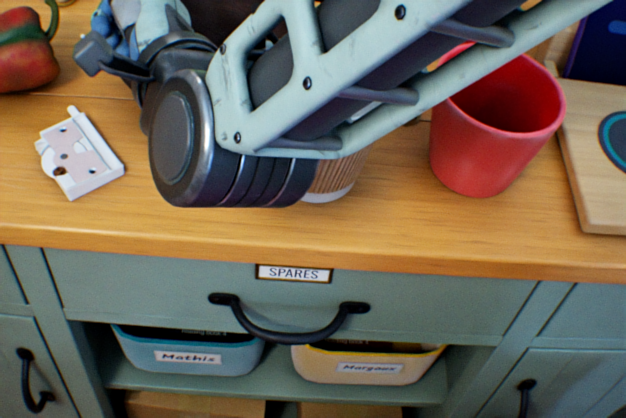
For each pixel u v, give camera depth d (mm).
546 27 281
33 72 604
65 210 571
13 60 591
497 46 295
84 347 817
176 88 399
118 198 582
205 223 575
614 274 593
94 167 586
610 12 652
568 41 688
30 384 870
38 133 618
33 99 642
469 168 577
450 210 605
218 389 940
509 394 855
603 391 872
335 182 572
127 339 854
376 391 958
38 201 573
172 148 394
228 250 575
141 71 451
